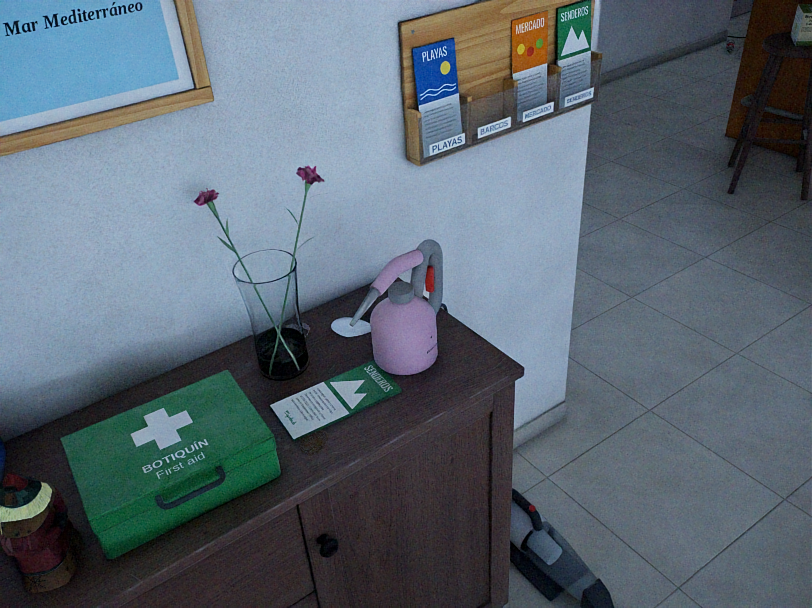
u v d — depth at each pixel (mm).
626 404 2359
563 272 1986
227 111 1222
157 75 1116
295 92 1279
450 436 1312
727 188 3522
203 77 1148
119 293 1254
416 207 1566
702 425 2263
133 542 1041
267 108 1262
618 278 2954
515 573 1881
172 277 1299
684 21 5038
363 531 1285
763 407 2310
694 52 5229
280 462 1166
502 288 1862
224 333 1418
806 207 3321
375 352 1324
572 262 1990
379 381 1300
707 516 1988
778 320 2665
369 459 1173
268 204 1347
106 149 1135
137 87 1107
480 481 1440
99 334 1266
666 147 3953
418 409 1245
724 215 3312
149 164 1185
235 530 1065
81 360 1269
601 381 2456
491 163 1639
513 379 1313
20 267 1140
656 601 1795
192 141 1210
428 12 1366
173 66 1124
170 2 1082
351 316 1481
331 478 1139
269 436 1089
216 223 1302
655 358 2535
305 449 1185
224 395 1171
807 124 3449
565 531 1976
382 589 1404
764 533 1935
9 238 1111
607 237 3223
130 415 1147
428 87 1408
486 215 1706
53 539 979
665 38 5001
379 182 1476
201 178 1248
